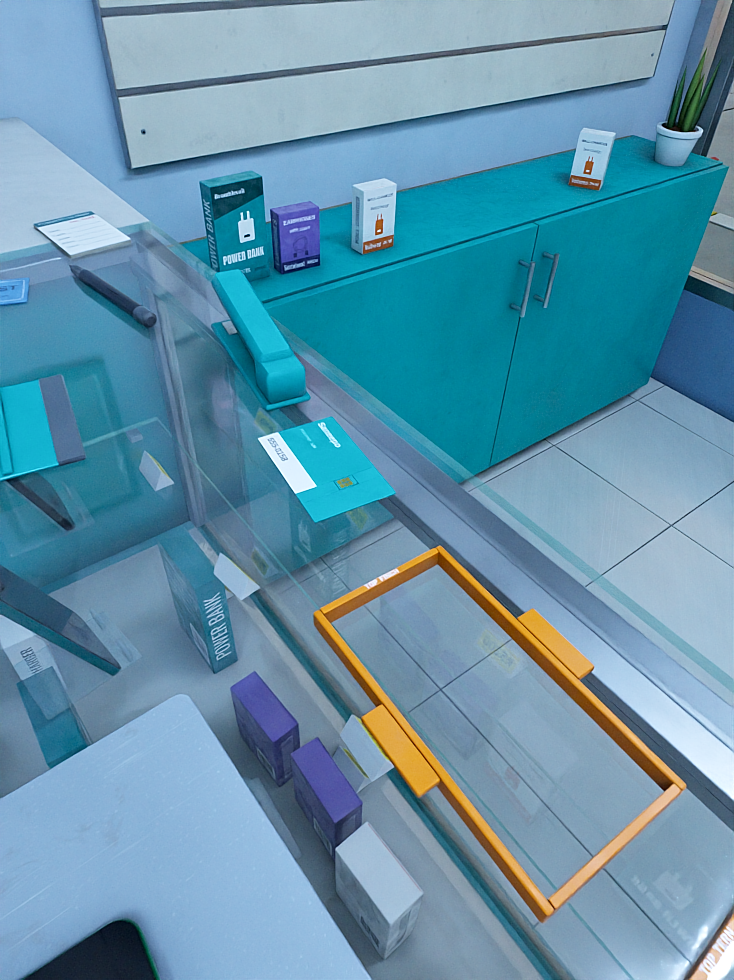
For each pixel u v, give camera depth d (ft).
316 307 3.614
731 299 6.331
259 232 3.468
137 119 3.398
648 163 5.365
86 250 2.048
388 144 4.477
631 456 6.354
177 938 0.746
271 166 4.054
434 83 4.355
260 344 1.474
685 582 5.226
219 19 3.370
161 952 0.736
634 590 5.150
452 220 4.341
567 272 4.868
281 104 3.812
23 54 3.018
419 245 4.031
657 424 6.746
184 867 0.800
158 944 0.742
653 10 5.196
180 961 0.731
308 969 0.729
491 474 6.096
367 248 3.901
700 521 5.738
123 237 2.126
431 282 4.053
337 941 0.749
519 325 4.875
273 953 0.739
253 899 0.777
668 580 5.235
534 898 0.766
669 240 5.501
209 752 0.904
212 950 0.739
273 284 3.590
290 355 1.480
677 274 5.919
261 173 4.040
